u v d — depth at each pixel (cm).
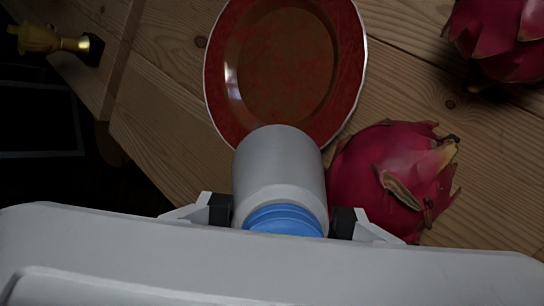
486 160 28.0
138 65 56.4
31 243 10.1
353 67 33.0
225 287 9.7
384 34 33.0
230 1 41.7
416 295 10.1
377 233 15.1
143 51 55.6
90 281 9.3
